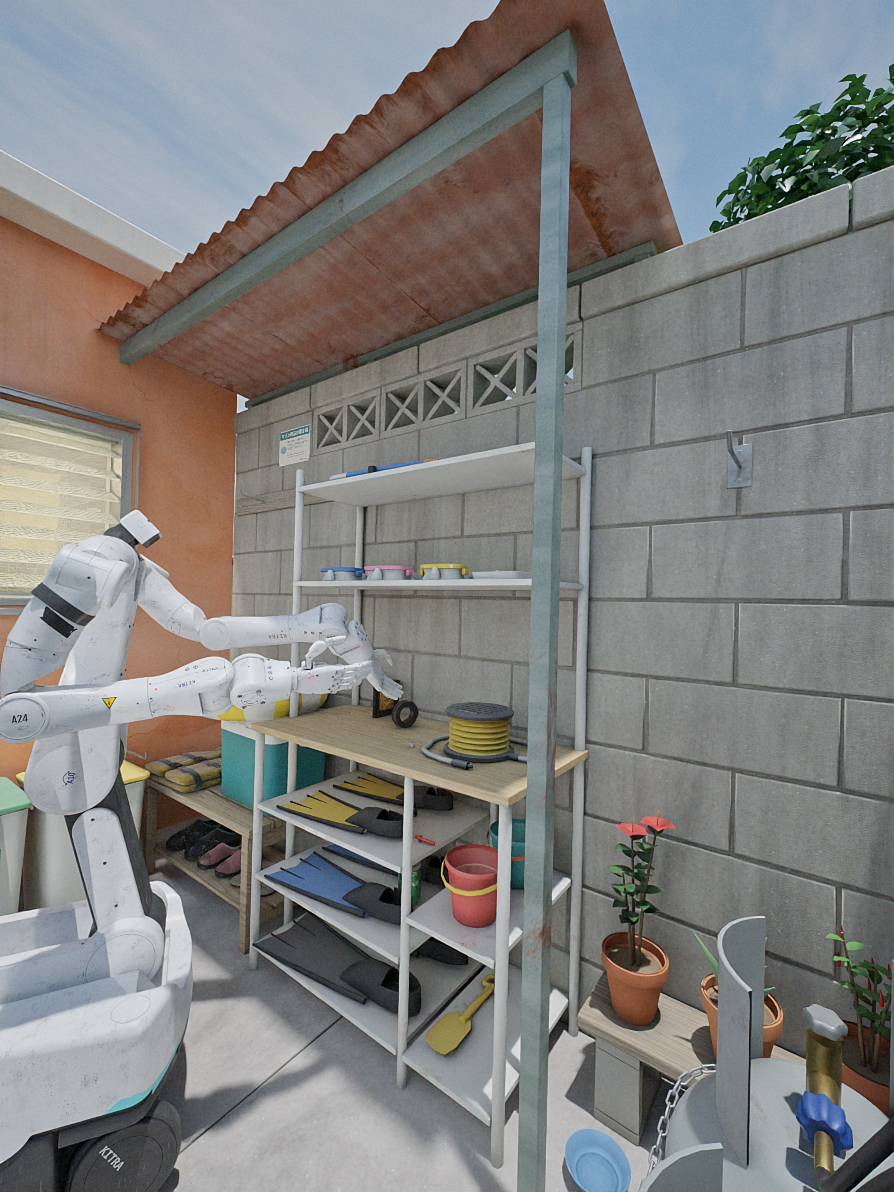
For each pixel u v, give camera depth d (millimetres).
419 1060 1193
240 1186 1005
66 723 886
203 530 2395
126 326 1993
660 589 1294
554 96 923
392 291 1673
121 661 1112
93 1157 919
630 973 1135
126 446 2120
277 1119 1136
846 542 1074
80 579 887
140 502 2172
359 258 1540
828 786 1083
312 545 2141
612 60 962
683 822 1249
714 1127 586
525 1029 915
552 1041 1359
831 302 1095
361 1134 1109
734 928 653
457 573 1403
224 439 2472
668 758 1278
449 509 1709
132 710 929
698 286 1256
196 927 1791
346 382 2012
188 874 1947
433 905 1258
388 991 1317
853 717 1057
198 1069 1252
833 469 1087
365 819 1403
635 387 1344
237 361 2202
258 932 1600
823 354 1102
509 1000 1381
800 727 1111
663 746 1281
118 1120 917
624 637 1346
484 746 1277
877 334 1048
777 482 1147
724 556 1208
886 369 1038
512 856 1328
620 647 1352
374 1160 1058
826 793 1081
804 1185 506
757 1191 520
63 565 878
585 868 1396
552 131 924
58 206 1795
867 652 1046
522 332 1536
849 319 1076
